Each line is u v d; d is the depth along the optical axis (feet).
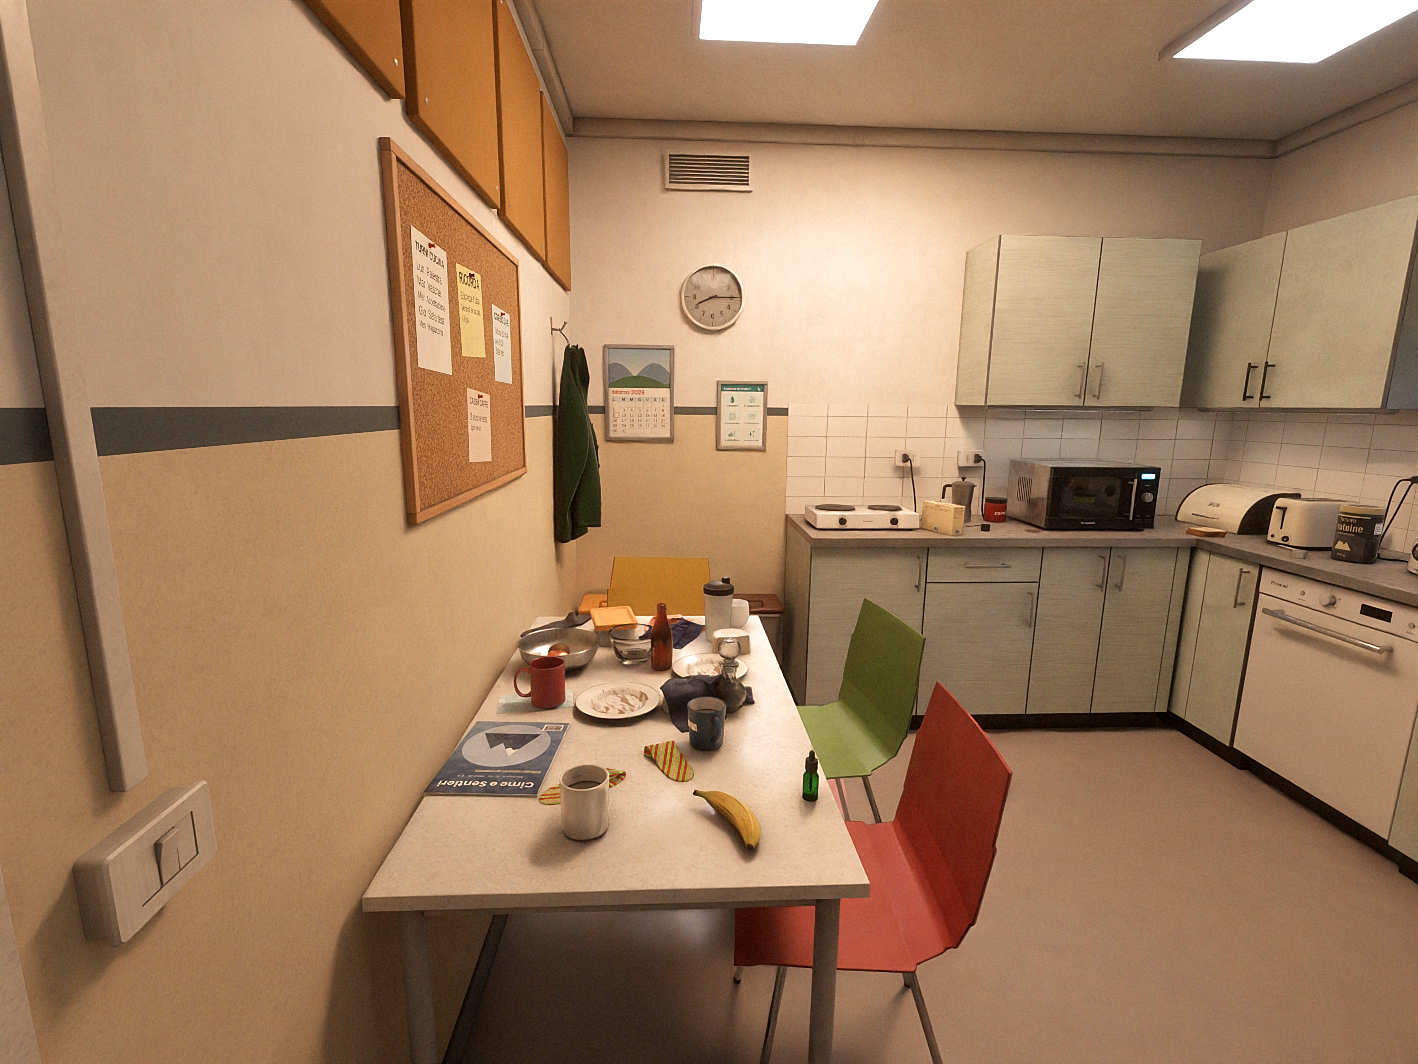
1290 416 10.080
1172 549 9.401
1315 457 9.689
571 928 6.108
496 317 5.770
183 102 2.113
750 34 7.322
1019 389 9.725
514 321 6.447
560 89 8.580
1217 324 10.092
